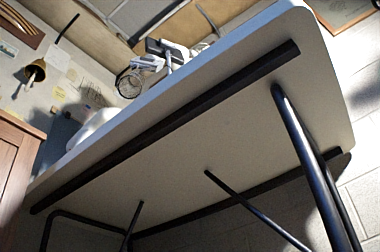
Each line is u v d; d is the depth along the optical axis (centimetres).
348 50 100.4
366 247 63.4
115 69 193.5
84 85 162.0
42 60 118.2
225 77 50.4
